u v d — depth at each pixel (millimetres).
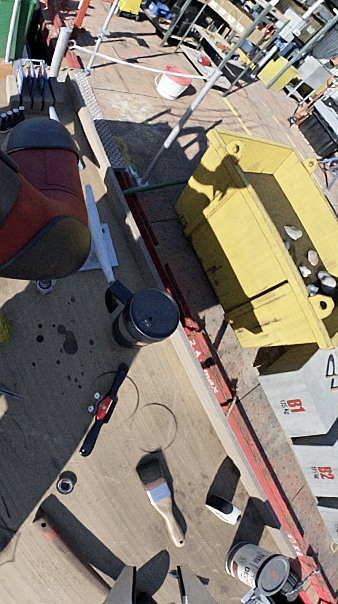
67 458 435
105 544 397
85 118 700
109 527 416
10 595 261
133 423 532
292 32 3437
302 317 1313
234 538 533
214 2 2405
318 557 1497
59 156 240
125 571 125
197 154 2378
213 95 3140
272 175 2077
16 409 419
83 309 563
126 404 540
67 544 346
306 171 1883
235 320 1668
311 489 1603
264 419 1715
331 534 1534
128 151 1914
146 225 1742
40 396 453
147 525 455
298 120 4322
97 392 517
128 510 450
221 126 2869
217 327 1779
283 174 2030
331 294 1873
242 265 1511
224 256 1592
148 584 394
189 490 533
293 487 1631
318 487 1556
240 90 3775
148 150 2038
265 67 4623
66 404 474
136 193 1745
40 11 2184
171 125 2345
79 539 378
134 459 502
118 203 668
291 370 1524
